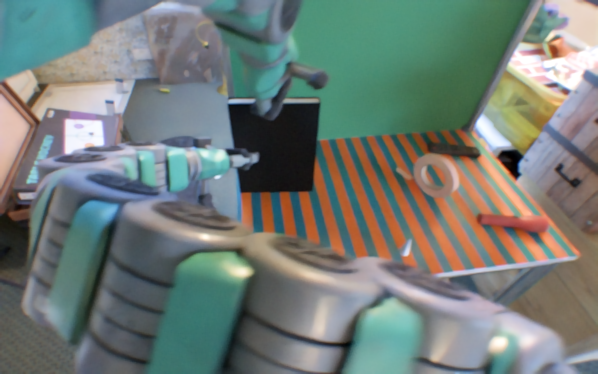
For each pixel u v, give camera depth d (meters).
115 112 2.541
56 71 2.820
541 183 1.117
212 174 0.568
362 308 0.153
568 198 1.027
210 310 0.148
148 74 2.962
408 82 1.000
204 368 0.149
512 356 0.184
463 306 0.167
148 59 2.864
